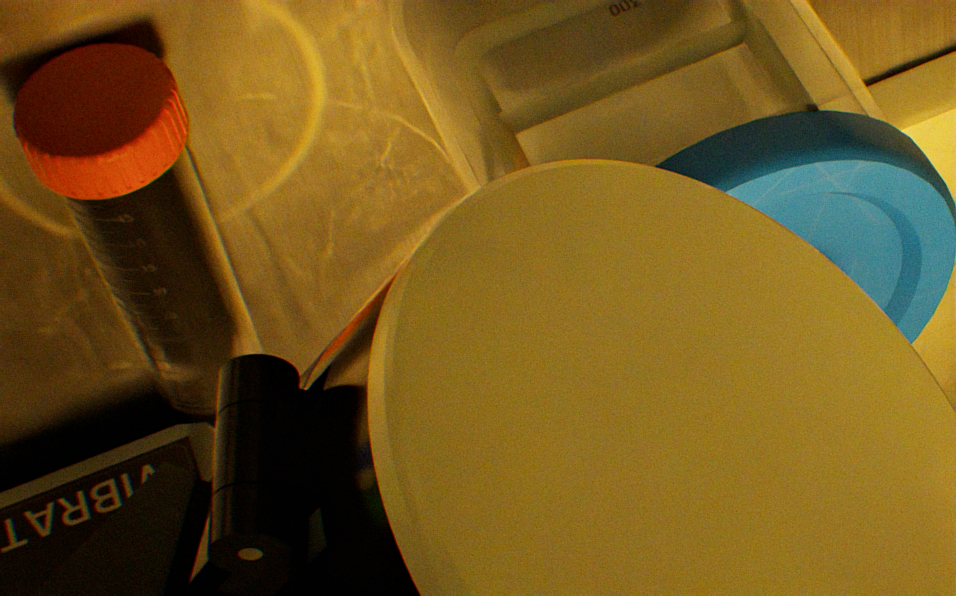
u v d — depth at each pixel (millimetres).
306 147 468
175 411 517
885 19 522
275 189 474
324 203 484
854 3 512
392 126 475
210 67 437
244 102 449
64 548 479
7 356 476
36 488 492
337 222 491
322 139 468
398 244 506
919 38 533
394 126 475
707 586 165
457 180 498
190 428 502
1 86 417
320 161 473
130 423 513
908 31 529
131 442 501
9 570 476
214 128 451
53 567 475
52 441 506
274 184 472
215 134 453
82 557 159
